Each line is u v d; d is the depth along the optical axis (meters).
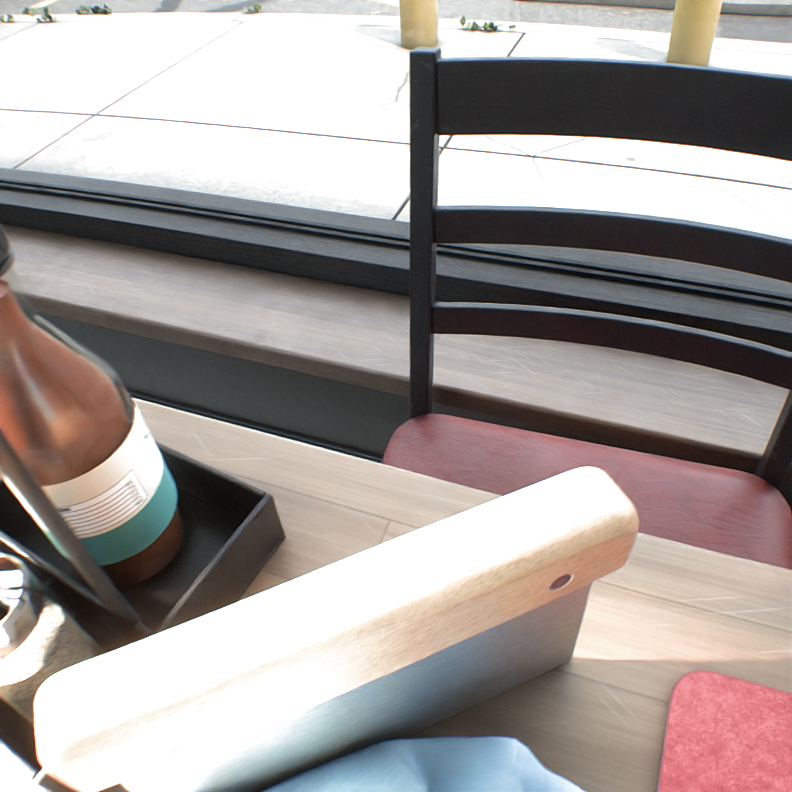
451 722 0.235
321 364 0.818
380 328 0.850
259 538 0.275
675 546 0.279
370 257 0.896
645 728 0.227
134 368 1.263
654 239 0.564
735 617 0.253
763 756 0.213
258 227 0.973
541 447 0.682
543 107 0.530
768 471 0.629
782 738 0.217
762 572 0.266
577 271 0.828
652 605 0.261
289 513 0.306
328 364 0.814
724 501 0.615
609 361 0.774
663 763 0.215
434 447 0.690
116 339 1.217
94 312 0.929
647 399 0.727
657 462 0.660
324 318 0.873
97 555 0.254
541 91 0.521
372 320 0.863
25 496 0.177
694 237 0.550
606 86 0.506
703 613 0.256
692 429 0.691
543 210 0.578
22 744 0.235
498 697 0.240
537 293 0.819
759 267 0.541
